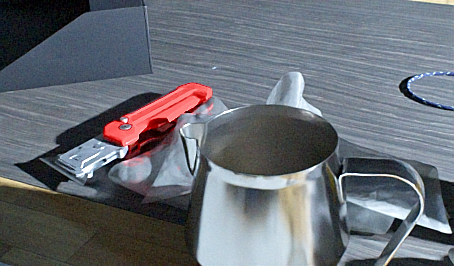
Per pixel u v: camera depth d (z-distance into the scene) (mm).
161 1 938
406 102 654
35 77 707
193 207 398
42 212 522
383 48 769
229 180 366
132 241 488
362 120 627
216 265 388
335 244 392
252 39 807
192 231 401
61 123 643
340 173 387
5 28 866
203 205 386
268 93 682
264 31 827
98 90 702
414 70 716
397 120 624
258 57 760
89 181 556
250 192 363
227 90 691
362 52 762
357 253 466
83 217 515
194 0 937
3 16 906
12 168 577
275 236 371
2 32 854
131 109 663
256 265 378
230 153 441
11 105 680
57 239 493
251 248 375
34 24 875
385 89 680
